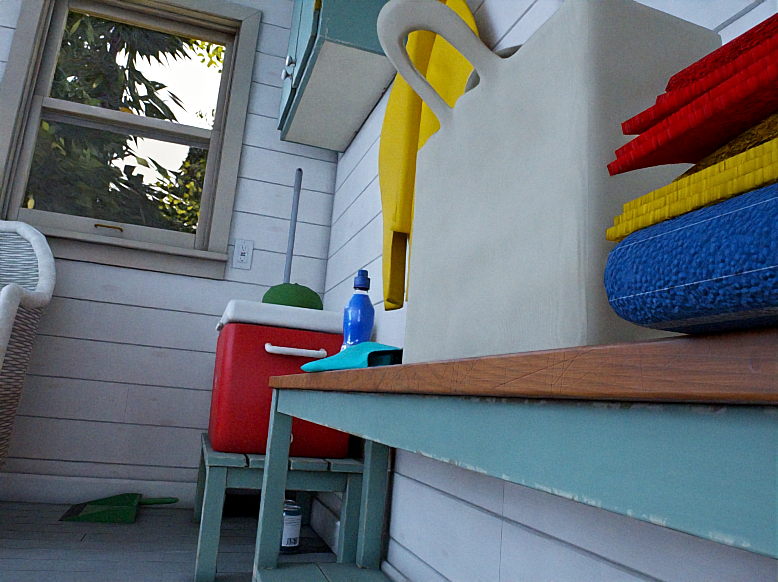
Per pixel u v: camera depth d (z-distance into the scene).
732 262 0.159
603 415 0.273
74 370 2.032
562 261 0.415
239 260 2.266
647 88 0.443
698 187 0.187
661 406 0.240
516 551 0.817
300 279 2.341
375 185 1.825
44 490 1.933
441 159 0.681
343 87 1.856
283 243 2.341
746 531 0.195
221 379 1.463
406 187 1.142
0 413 1.504
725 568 0.503
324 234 2.402
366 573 1.226
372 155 1.912
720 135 0.203
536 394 0.300
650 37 0.450
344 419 0.716
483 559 0.898
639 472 0.246
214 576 1.306
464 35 0.541
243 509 2.014
